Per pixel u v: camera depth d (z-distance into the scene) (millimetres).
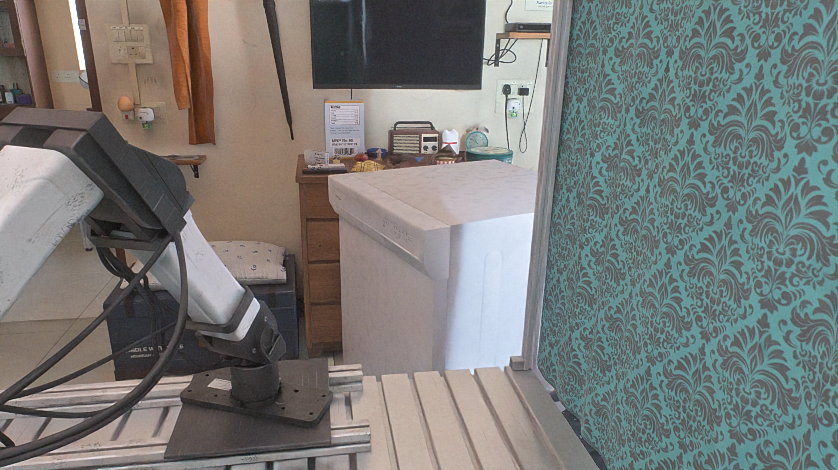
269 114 2405
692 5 511
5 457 325
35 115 441
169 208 496
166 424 768
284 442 683
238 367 716
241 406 733
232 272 2186
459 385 867
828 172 384
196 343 2189
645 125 597
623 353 653
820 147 387
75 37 4233
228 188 2477
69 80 4304
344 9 2247
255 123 2407
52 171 410
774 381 438
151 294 593
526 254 1413
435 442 742
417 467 697
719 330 494
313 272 2206
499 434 759
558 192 817
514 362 903
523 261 1415
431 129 2462
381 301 1591
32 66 4033
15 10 3842
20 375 2210
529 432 764
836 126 376
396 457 715
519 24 2264
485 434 758
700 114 504
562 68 761
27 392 429
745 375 461
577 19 737
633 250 628
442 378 906
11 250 396
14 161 416
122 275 563
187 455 662
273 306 2200
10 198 396
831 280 387
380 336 1635
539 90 2568
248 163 2456
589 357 751
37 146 448
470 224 1300
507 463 706
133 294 2140
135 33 2214
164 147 2377
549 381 875
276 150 2458
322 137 2473
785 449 431
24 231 403
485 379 884
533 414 803
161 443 689
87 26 2188
